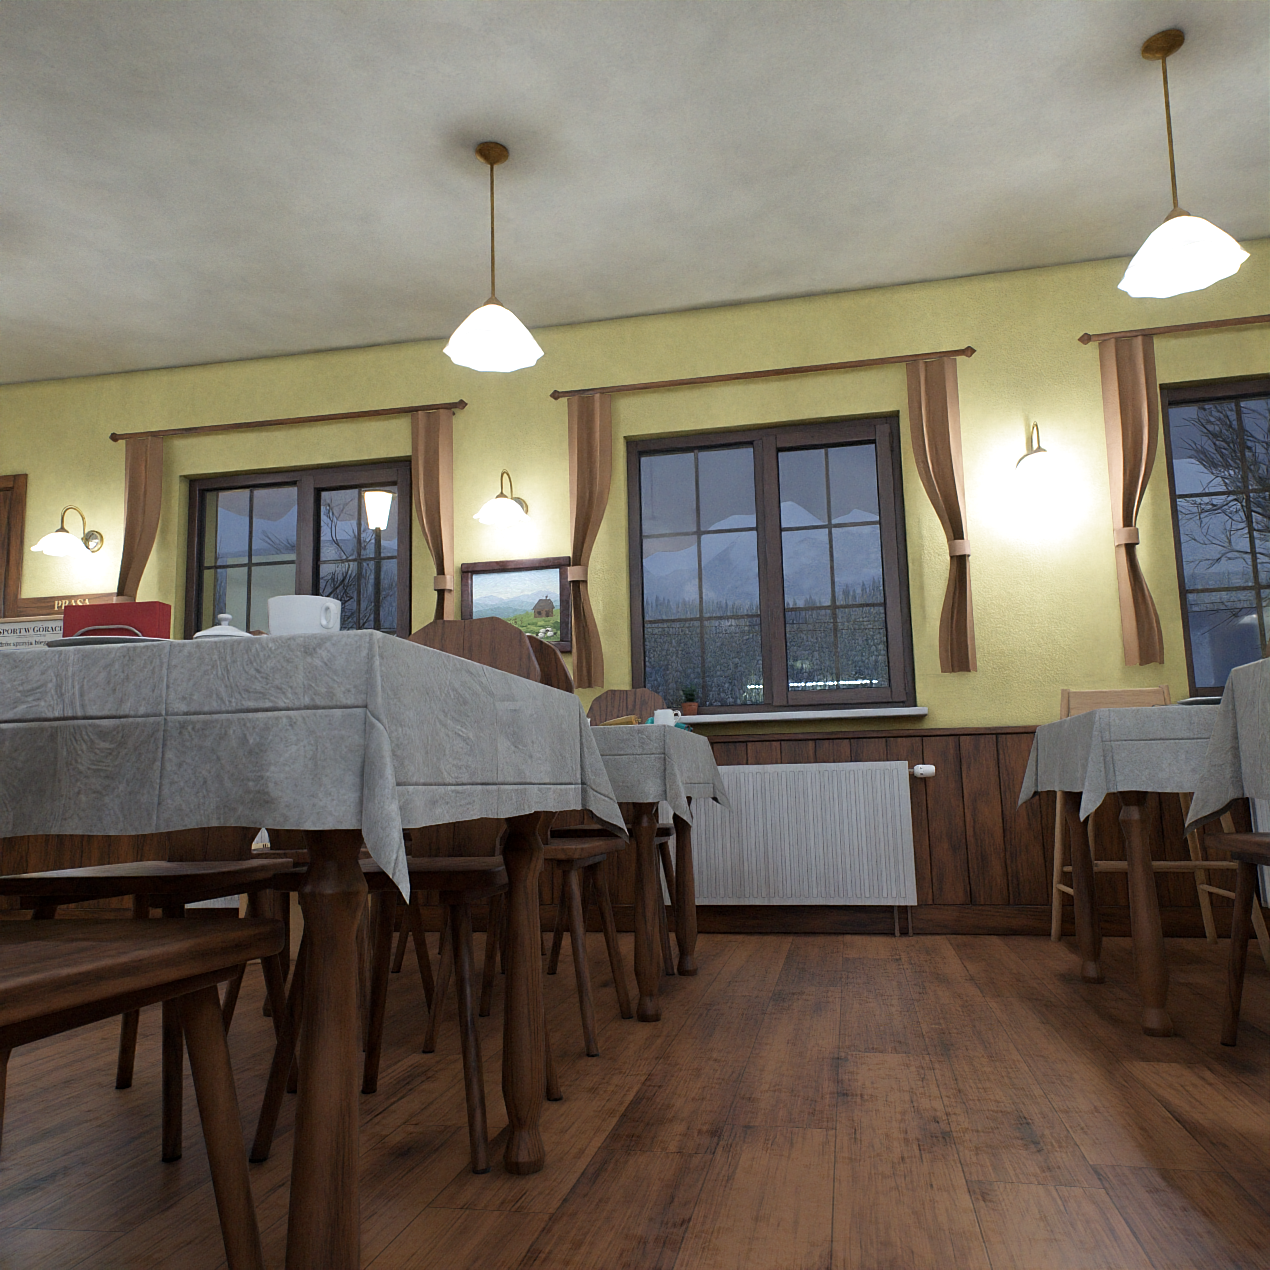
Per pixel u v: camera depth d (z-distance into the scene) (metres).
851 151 3.527
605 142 3.442
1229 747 1.607
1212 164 3.683
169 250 4.065
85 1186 1.650
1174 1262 1.305
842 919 4.141
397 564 4.826
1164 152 3.602
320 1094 1.038
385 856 0.943
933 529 4.301
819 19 2.929
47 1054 2.521
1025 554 4.214
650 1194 1.535
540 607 4.587
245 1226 1.041
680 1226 1.423
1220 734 1.621
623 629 4.510
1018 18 2.955
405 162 3.528
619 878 4.348
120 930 1.053
